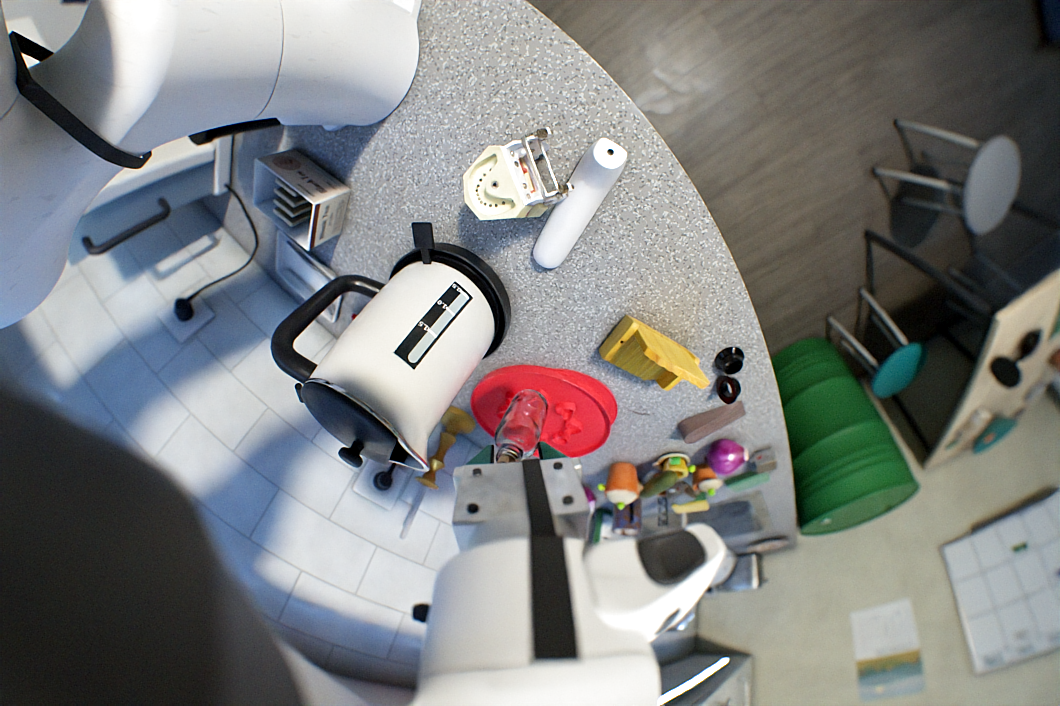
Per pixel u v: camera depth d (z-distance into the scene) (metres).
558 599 0.065
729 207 0.834
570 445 0.534
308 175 0.236
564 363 0.391
